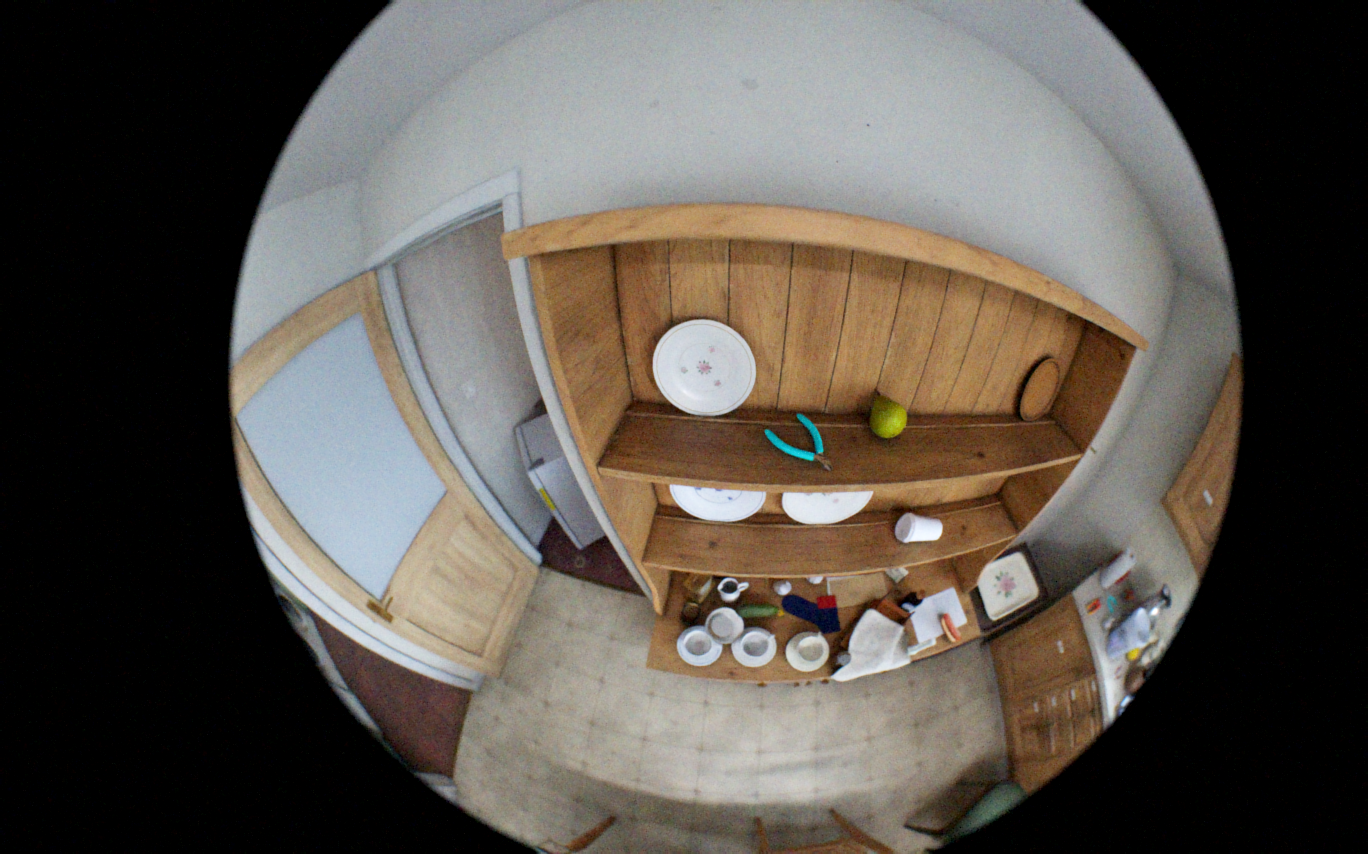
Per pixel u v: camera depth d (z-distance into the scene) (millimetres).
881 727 643
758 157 364
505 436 1443
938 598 712
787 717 808
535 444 1413
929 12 140
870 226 195
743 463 435
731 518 696
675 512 721
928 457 433
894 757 431
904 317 441
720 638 670
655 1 193
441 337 926
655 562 589
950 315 428
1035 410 492
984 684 625
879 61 244
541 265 254
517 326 1529
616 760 479
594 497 798
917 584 785
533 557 1439
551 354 307
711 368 504
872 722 688
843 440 480
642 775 425
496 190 364
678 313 466
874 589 801
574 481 1471
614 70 276
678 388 518
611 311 441
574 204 404
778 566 593
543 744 414
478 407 1216
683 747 631
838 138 335
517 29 159
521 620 1092
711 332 466
